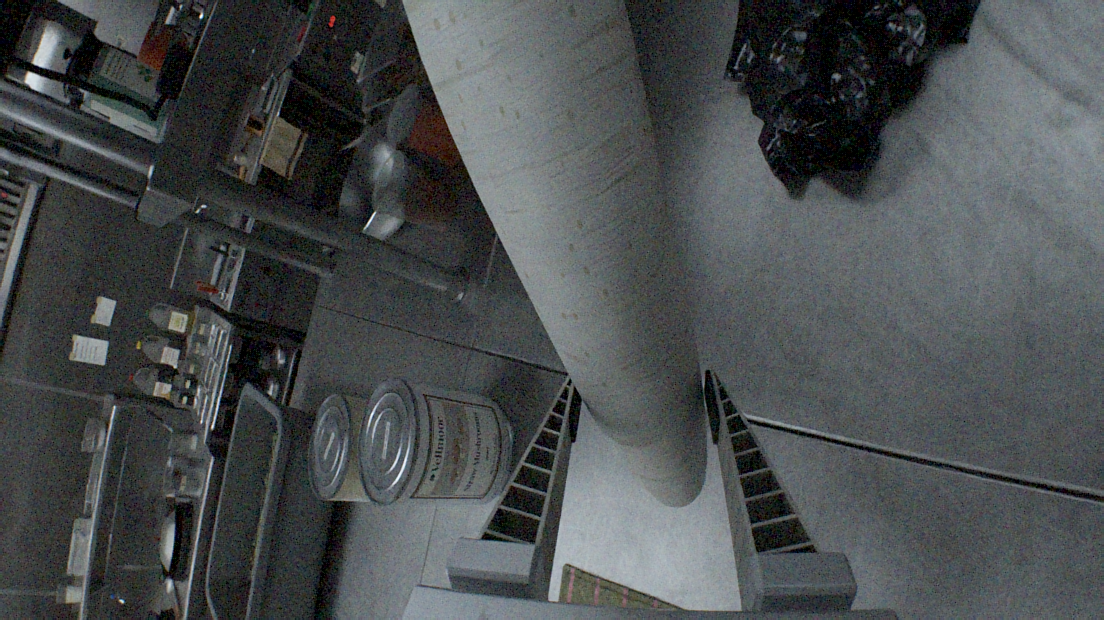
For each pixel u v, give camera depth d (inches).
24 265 87.76
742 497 5.52
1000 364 13.73
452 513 30.19
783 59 16.78
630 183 5.28
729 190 22.42
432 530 31.14
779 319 19.45
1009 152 14.65
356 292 47.61
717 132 23.60
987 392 13.83
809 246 19.25
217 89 21.39
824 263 18.68
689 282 22.77
